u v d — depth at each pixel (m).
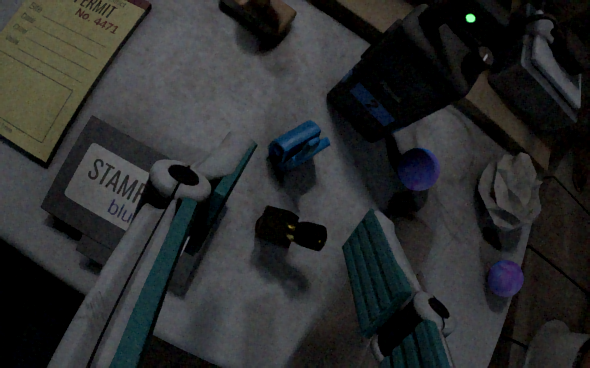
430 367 0.080
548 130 0.341
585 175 0.447
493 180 0.304
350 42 0.308
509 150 0.353
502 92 0.334
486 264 0.318
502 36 0.317
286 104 0.278
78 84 0.223
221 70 0.266
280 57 0.283
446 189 0.315
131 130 0.238
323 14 0.304
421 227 0.272
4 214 0.199
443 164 0.318
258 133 0.267
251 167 0.261
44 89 0.214
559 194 0.434
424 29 0.182
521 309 0.378
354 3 0.295
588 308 0.427
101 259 0.204
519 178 0.290
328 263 0.268
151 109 0.244
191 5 0.266
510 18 0.339
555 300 0.403
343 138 0.289
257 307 0.246
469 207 0.321
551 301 0.400
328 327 0.246
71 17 0.227
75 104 0.221
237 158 0.119
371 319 0.112
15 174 0.206
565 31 0.283
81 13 0.230
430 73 0.190
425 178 0.268
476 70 0.179
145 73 0.247
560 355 0.336
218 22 0.271
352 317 0.240
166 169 0.086
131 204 0.215
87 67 0.227
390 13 0.306
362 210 0.284
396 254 0.123
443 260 0.302
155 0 0.257
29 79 0.211
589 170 0.476
